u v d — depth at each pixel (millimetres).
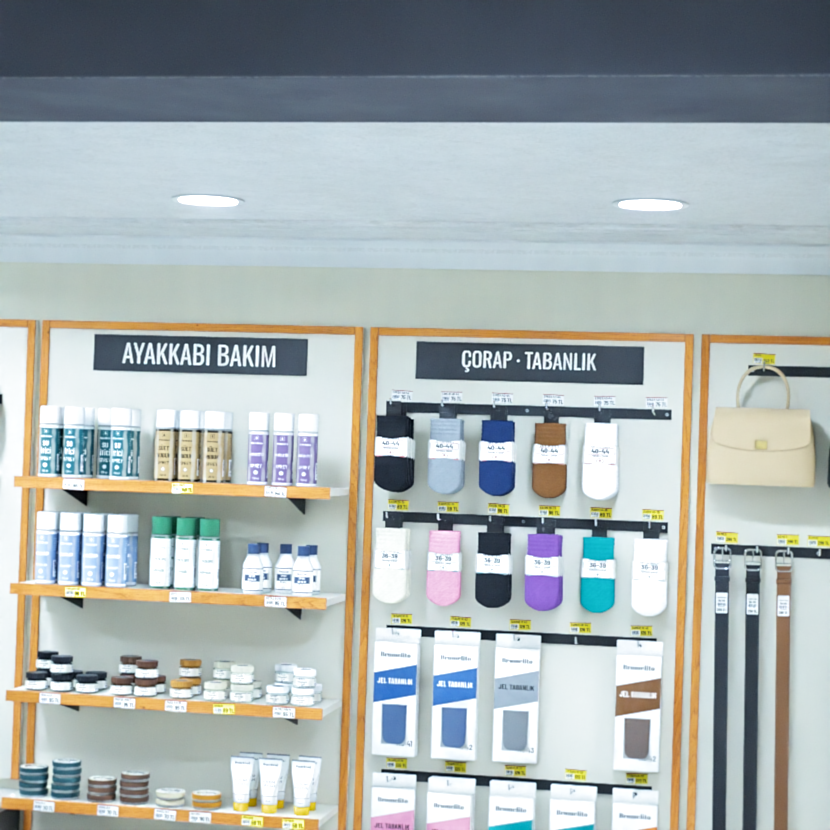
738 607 4794
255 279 5068
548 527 4776
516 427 4909
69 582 4914
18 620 5136
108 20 2137
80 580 4988
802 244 4740
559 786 4813
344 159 3625
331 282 5030
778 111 2195
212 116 2357
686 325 4856
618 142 3326
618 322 4888
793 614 4769
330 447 4998
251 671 4839
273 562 5018
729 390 4812
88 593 4873
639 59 2026
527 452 4902
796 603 4768
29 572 5163
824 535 4760
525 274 4936
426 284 4983
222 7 2113
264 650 5016
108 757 5087
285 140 3427
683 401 4825
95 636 5103
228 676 4911
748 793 4742
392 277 5000
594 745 4851
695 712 4799
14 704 5131
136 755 5073
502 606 4904
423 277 4985
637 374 4850
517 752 4855
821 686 4752
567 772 4861
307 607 4766
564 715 4867
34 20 2153
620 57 2030
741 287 4833
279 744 5002
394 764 4944
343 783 4960
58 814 5109
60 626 5122
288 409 5022
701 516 4809
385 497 4968
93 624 5105
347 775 4960
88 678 4899
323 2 2092
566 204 4154
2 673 5148
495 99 2181
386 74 2077
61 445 5010
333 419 4999
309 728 4989
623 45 2030
